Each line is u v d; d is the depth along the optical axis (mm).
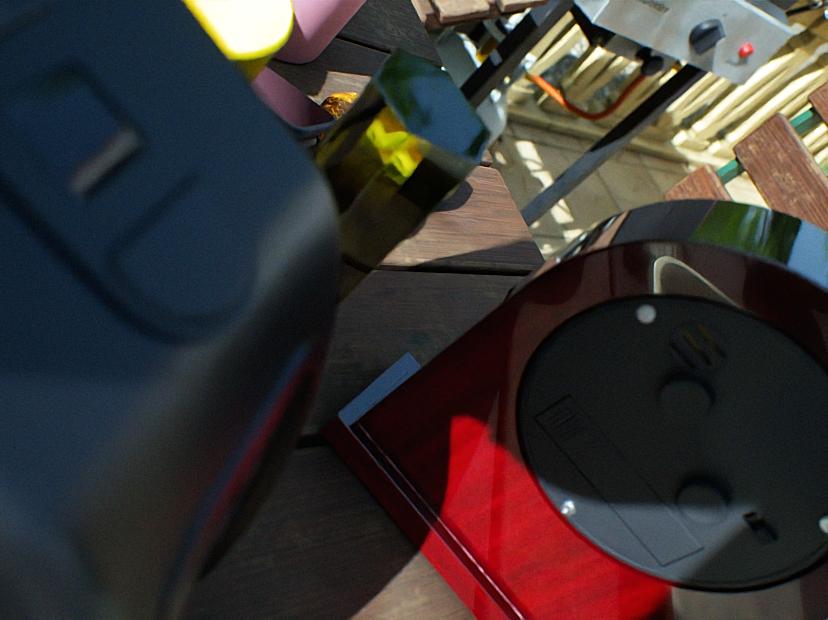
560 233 2095
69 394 77
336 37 440
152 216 91
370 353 317
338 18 376
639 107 1387
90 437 77
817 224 738
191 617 219
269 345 107
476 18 911
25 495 70
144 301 86
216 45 113
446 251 388
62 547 72
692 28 1106
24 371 74
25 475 71
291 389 118
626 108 2552
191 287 91
